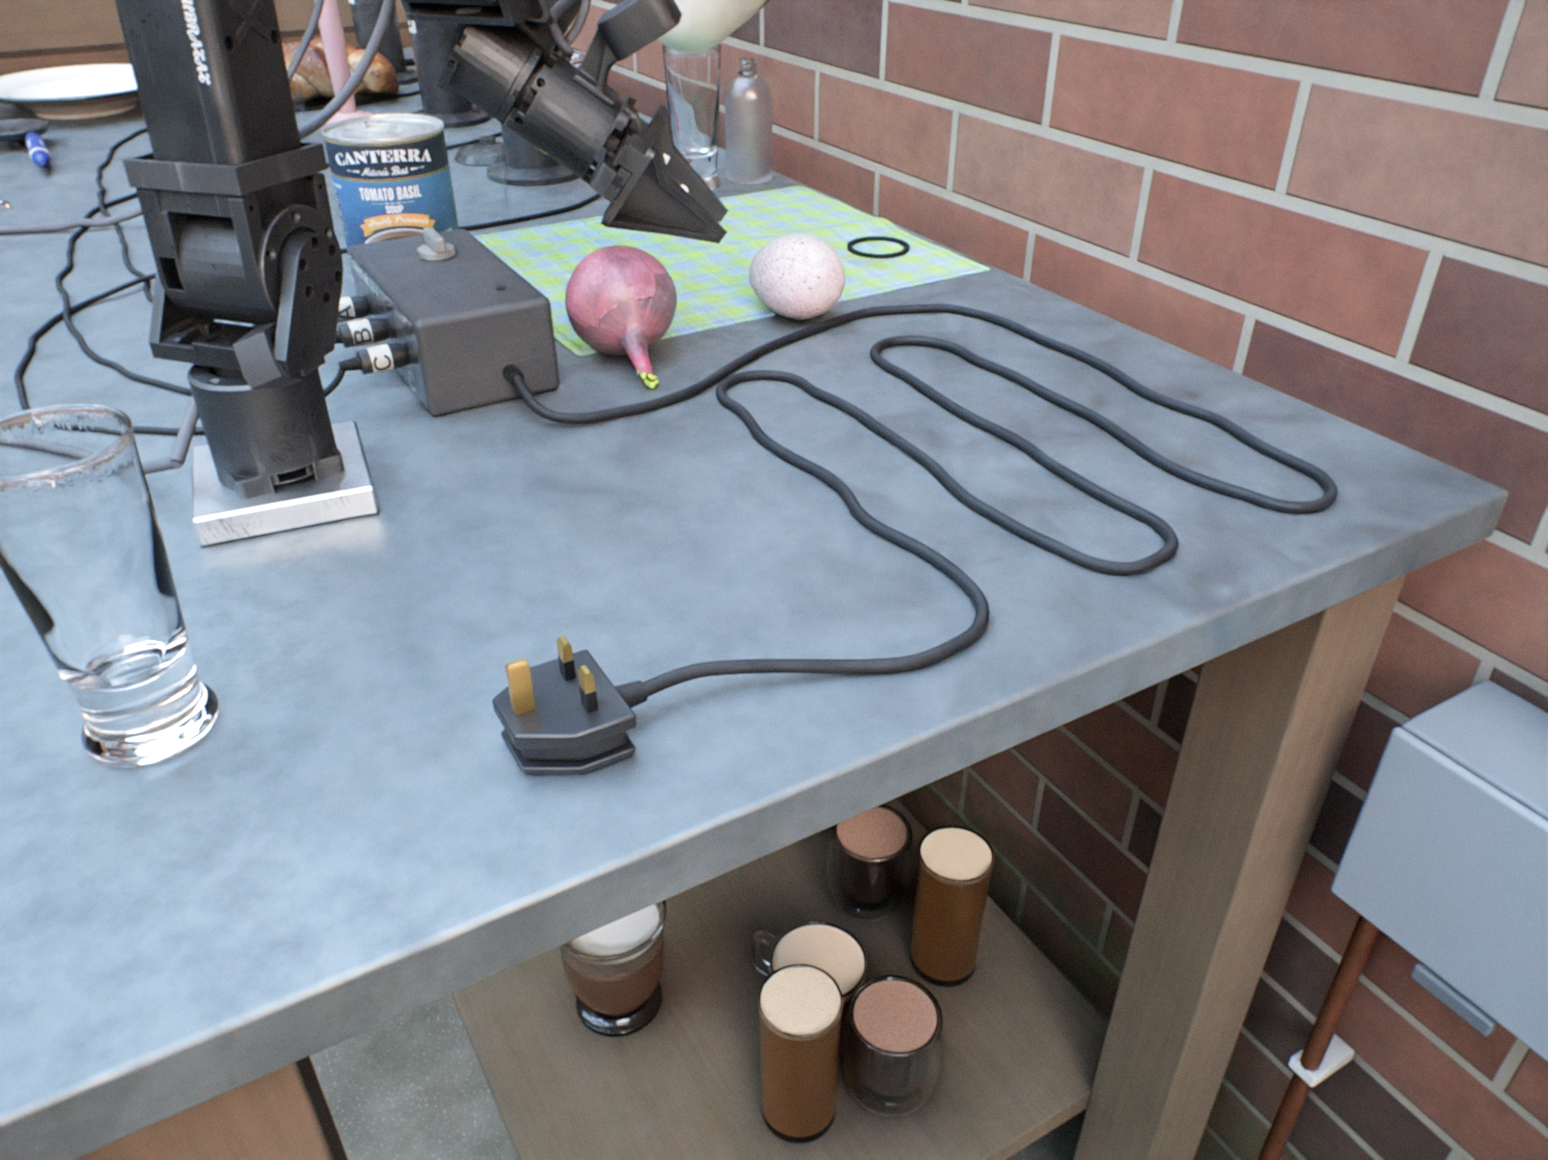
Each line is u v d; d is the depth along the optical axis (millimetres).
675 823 415
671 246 976
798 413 703
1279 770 702
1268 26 712
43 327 811
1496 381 652
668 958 1107
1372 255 695
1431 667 739
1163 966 850
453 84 729
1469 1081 804
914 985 967
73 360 772
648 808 421
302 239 546
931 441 671
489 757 444
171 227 537
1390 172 671
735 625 517
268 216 539
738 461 650
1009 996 1071
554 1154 944
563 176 1150
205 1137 395
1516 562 671
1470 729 666
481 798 425
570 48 735
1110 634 511
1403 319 689
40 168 1201
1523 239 618
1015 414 701
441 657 497
